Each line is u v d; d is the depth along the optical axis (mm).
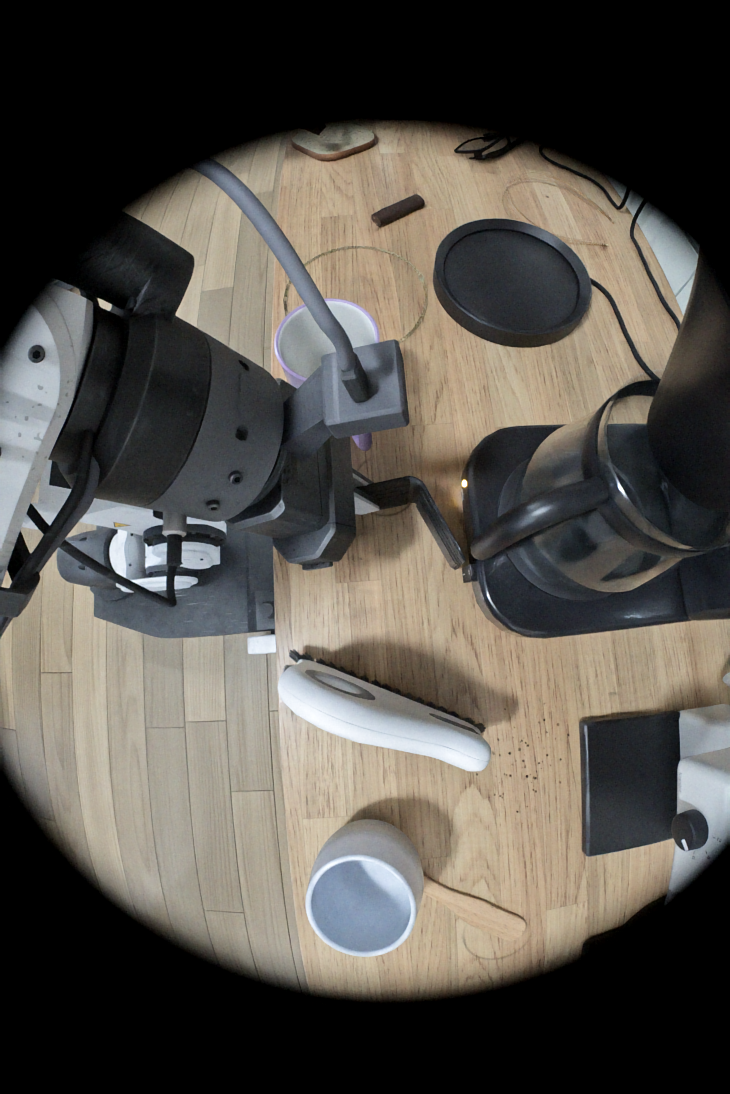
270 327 1423
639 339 405
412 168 452
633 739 311
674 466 157
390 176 447
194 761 1142
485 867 307
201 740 1155
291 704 216
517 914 299
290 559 246
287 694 220
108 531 927
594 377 393
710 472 135
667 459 160
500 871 306
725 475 127
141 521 583
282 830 1111
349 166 451
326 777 319
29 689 1163
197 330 151
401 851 255
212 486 166
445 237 398
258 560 1066
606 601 310
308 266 413
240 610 1062
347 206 434
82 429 125
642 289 420
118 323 128
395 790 318
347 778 319
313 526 229
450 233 399
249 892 1071
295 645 338
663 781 304
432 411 381
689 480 153
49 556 121
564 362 396
